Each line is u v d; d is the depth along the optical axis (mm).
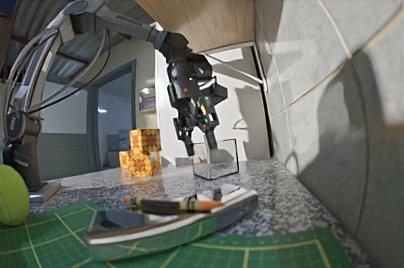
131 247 64
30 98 129
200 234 91
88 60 2139
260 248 72
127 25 263
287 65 188
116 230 67
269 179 224
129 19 261
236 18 311
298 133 192
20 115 116
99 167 2100
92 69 2201
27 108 135
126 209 101
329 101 96
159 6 247
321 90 107
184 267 63
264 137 476
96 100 2212
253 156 484
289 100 215
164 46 314
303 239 66
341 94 76
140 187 255
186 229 87
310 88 130
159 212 99
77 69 2273
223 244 85
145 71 1729
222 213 105
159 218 89
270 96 378
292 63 166
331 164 99
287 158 269
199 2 252
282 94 252
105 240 58
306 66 127
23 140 124
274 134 398
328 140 105
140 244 68
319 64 99
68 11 164
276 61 242
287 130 253
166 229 80
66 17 165
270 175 245
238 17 307
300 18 102
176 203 104
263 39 297
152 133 375
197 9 274
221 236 95
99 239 56
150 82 1687
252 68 500
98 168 2075
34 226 54
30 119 146
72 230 80
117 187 251
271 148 492
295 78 169
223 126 522
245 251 73
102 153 3526
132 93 1761
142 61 1762
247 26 343
